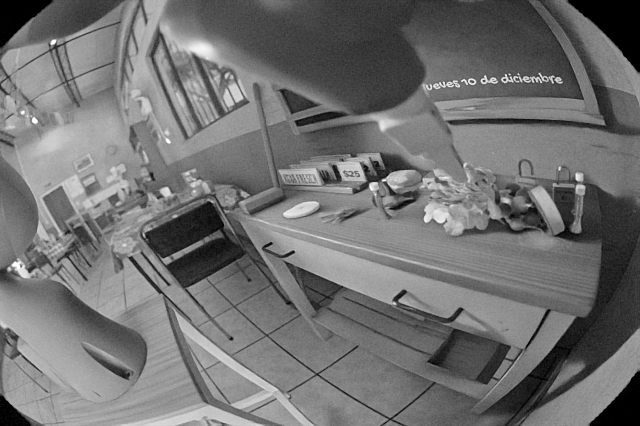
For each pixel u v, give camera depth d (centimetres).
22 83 154.6
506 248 28.5
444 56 38.5
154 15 106.9
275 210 69.4
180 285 113.2
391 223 44.9
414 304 40.1
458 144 54.2
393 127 21.2
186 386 26.5
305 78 15.1
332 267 53.8
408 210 47.5
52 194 452.7
